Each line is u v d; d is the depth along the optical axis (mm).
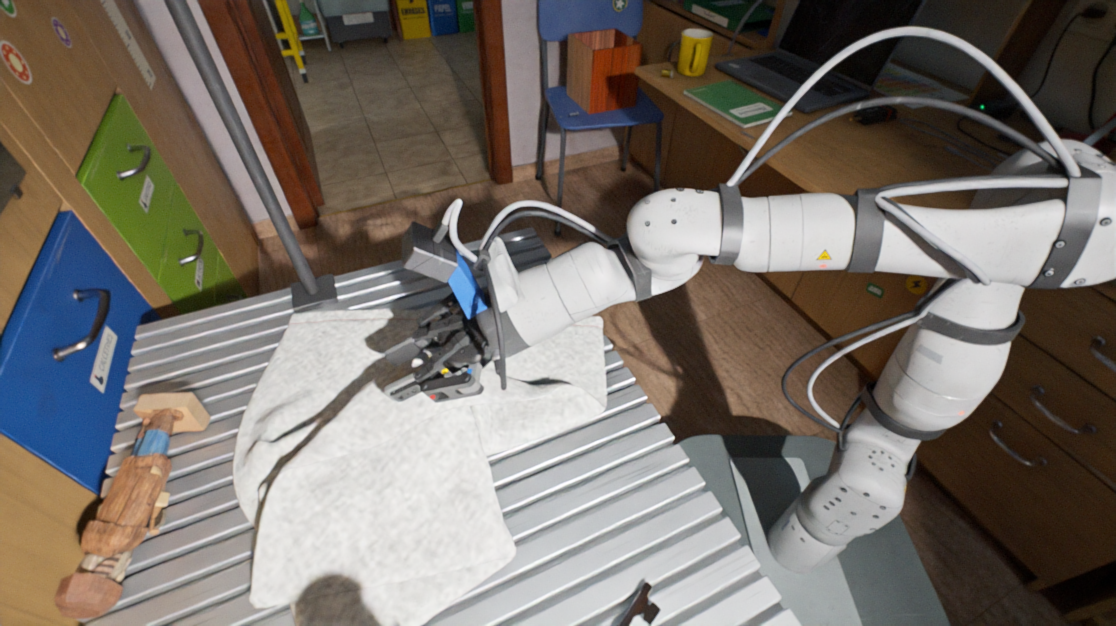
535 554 475
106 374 745
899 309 1311
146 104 1230
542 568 478
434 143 2563
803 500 754
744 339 1635
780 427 1400
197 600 441
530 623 434
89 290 768
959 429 1129
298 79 3148
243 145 543
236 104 1637
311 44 3629
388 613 431
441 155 2474
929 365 494
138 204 1023
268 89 1693
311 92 3004
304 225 2009
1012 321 471
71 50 936
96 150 923
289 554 448
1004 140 1058
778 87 1204
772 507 925
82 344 665
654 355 1579
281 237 633
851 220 402
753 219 428
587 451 567
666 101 1998
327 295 707
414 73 3250
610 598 450
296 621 428
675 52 1858
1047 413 915
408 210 2127
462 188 2260
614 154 2449
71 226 772
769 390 1490
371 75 3214
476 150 2517
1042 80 1096
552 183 2305
